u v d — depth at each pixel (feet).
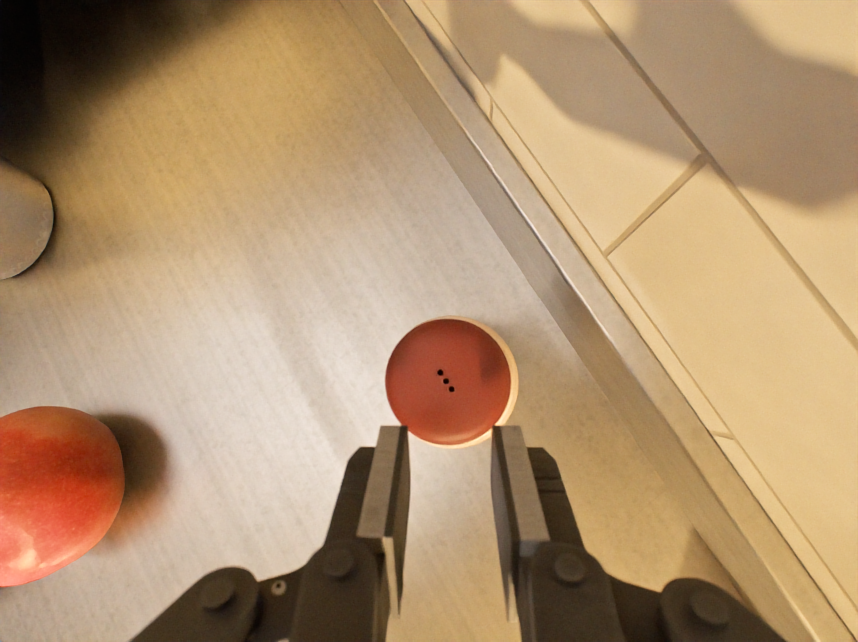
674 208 0.374
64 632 0.846
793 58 0.222
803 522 0.477
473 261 0.821
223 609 0.232
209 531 0.831
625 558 0.736
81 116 0.964
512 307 0.803
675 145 0.331
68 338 0.911
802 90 0.226
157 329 0.888
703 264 0.381
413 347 0.457
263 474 0.829
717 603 0.219
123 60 0.965
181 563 0.831
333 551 0.256
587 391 0.771
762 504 0.543
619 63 0.335
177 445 0.857
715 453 0.557
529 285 0.803
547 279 0.681
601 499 0.750
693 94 0.289
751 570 0.586
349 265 0.851
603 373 0.694
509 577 0.281
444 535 0.776
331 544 0.267
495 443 0.353
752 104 0.256
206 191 0.906
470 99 0.647
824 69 0.212
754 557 0.548
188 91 0.936
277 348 0.852
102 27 0.981
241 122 0.913
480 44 0.531
